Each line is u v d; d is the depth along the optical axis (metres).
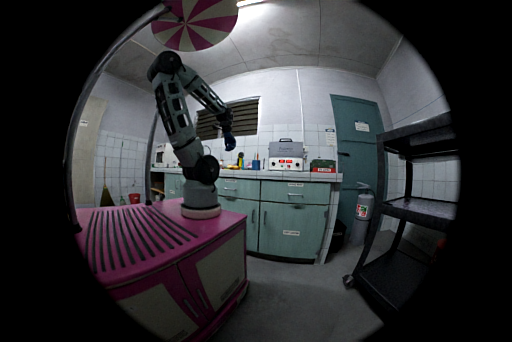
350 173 1.222
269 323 0.248
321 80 1.301
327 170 0.805
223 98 1.750
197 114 1.971
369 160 1.139
